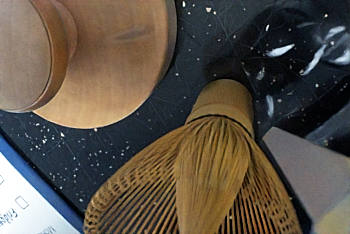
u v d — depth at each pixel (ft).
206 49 0.459
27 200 0.667
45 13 0.291
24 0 0.284
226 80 0.461
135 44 0.413
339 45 0.412
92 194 0.630
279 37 0.428
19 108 0.340
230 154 0.202
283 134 0.237
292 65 0.439
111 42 0.406
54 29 0.298
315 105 0.455
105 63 0.420
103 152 0.578
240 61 0.455
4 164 0.637
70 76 0.430
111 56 0.416
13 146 0.629
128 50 0.415
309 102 0.455
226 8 0.428
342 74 0.427
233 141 0.313
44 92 0.326
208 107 0.367
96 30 0.396
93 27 0.394
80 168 0.608
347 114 0.448
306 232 0.512
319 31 0.411
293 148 0.211
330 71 0.430
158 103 0.512
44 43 0.297
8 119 0.602
